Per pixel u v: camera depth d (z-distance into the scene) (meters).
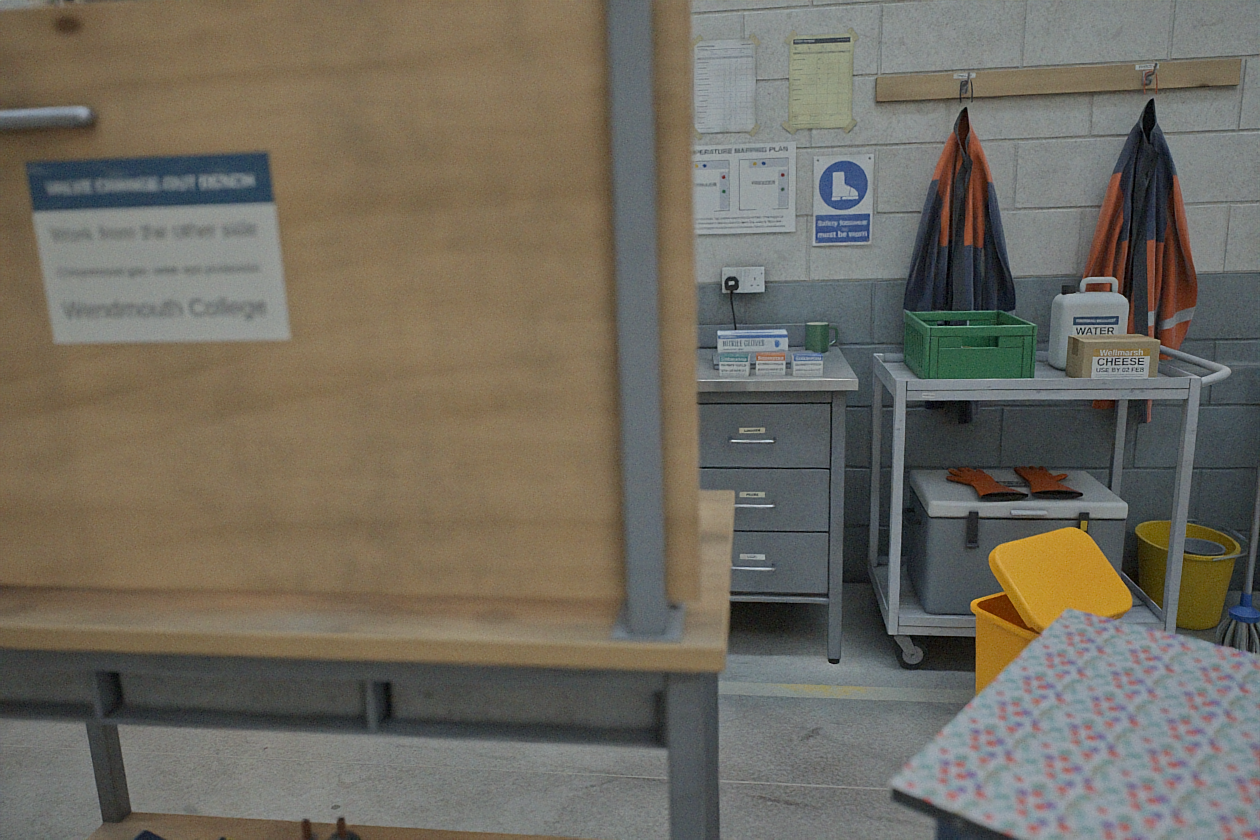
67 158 1.057
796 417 2.702
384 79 0.991
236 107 1.019
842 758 2.362
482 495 1.082
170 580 1.162
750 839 2.068
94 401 1.121
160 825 1.841
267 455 1.107
